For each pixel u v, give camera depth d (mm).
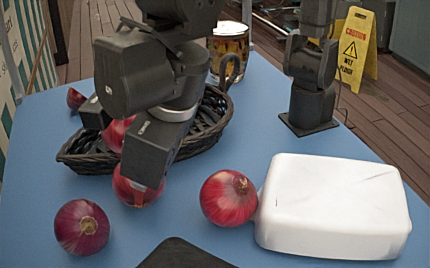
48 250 434
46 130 675
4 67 981
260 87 791
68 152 557
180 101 350
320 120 659
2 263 405
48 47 2009
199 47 353
